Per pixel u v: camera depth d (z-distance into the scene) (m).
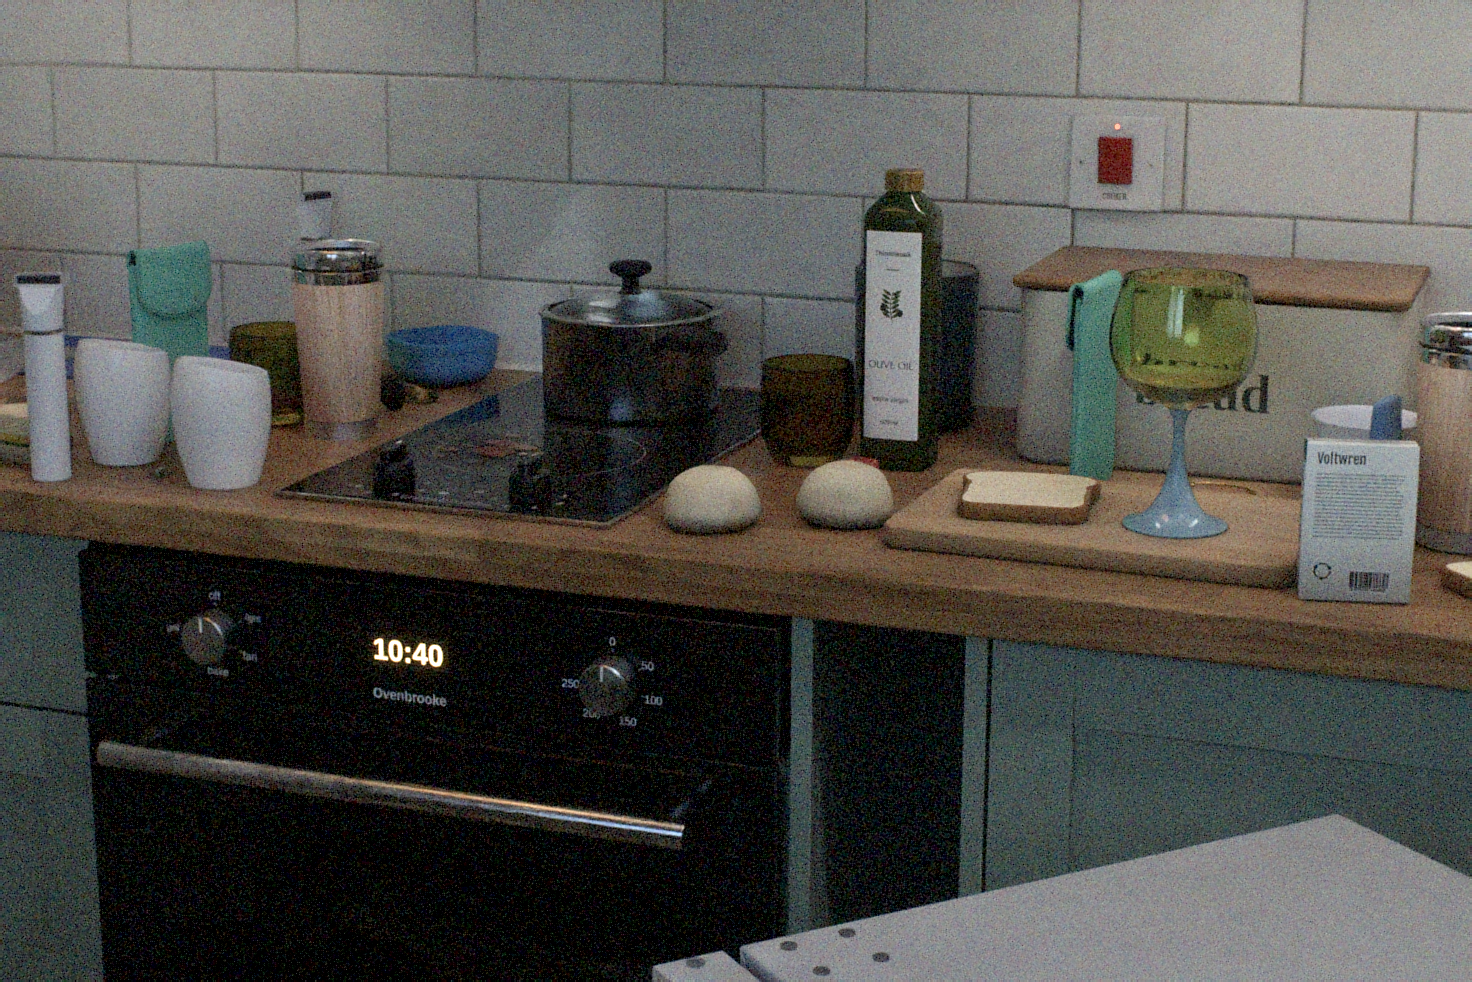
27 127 2.627
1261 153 2.187
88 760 2.050
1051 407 2.072
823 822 1.862
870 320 2.038
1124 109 2.221
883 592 1.750
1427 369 1.796
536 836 1.889
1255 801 1.717
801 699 1.812
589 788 1.864
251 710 1.956
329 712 1.930
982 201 2.284
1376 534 1.674
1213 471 2.036
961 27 2.256
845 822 1.919
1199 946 1.272
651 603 1.845
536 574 1.843
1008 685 1.754
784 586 1.775
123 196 2.604
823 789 1.855
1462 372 1.774
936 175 2.294
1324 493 1.672
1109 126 2.219
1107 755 1.748
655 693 1.828
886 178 2.027
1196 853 1.394
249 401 1.972
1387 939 1.280
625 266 2.236
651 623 1.816
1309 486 1.673
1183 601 1.690
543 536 1.852
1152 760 1.737
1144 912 1.314
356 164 2.500
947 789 2.221
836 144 2.321
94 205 2.619
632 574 1.815
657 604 1.842
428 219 2.485
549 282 2.454
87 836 2.067
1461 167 2.131
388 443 2.128
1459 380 1.776
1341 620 1.648
